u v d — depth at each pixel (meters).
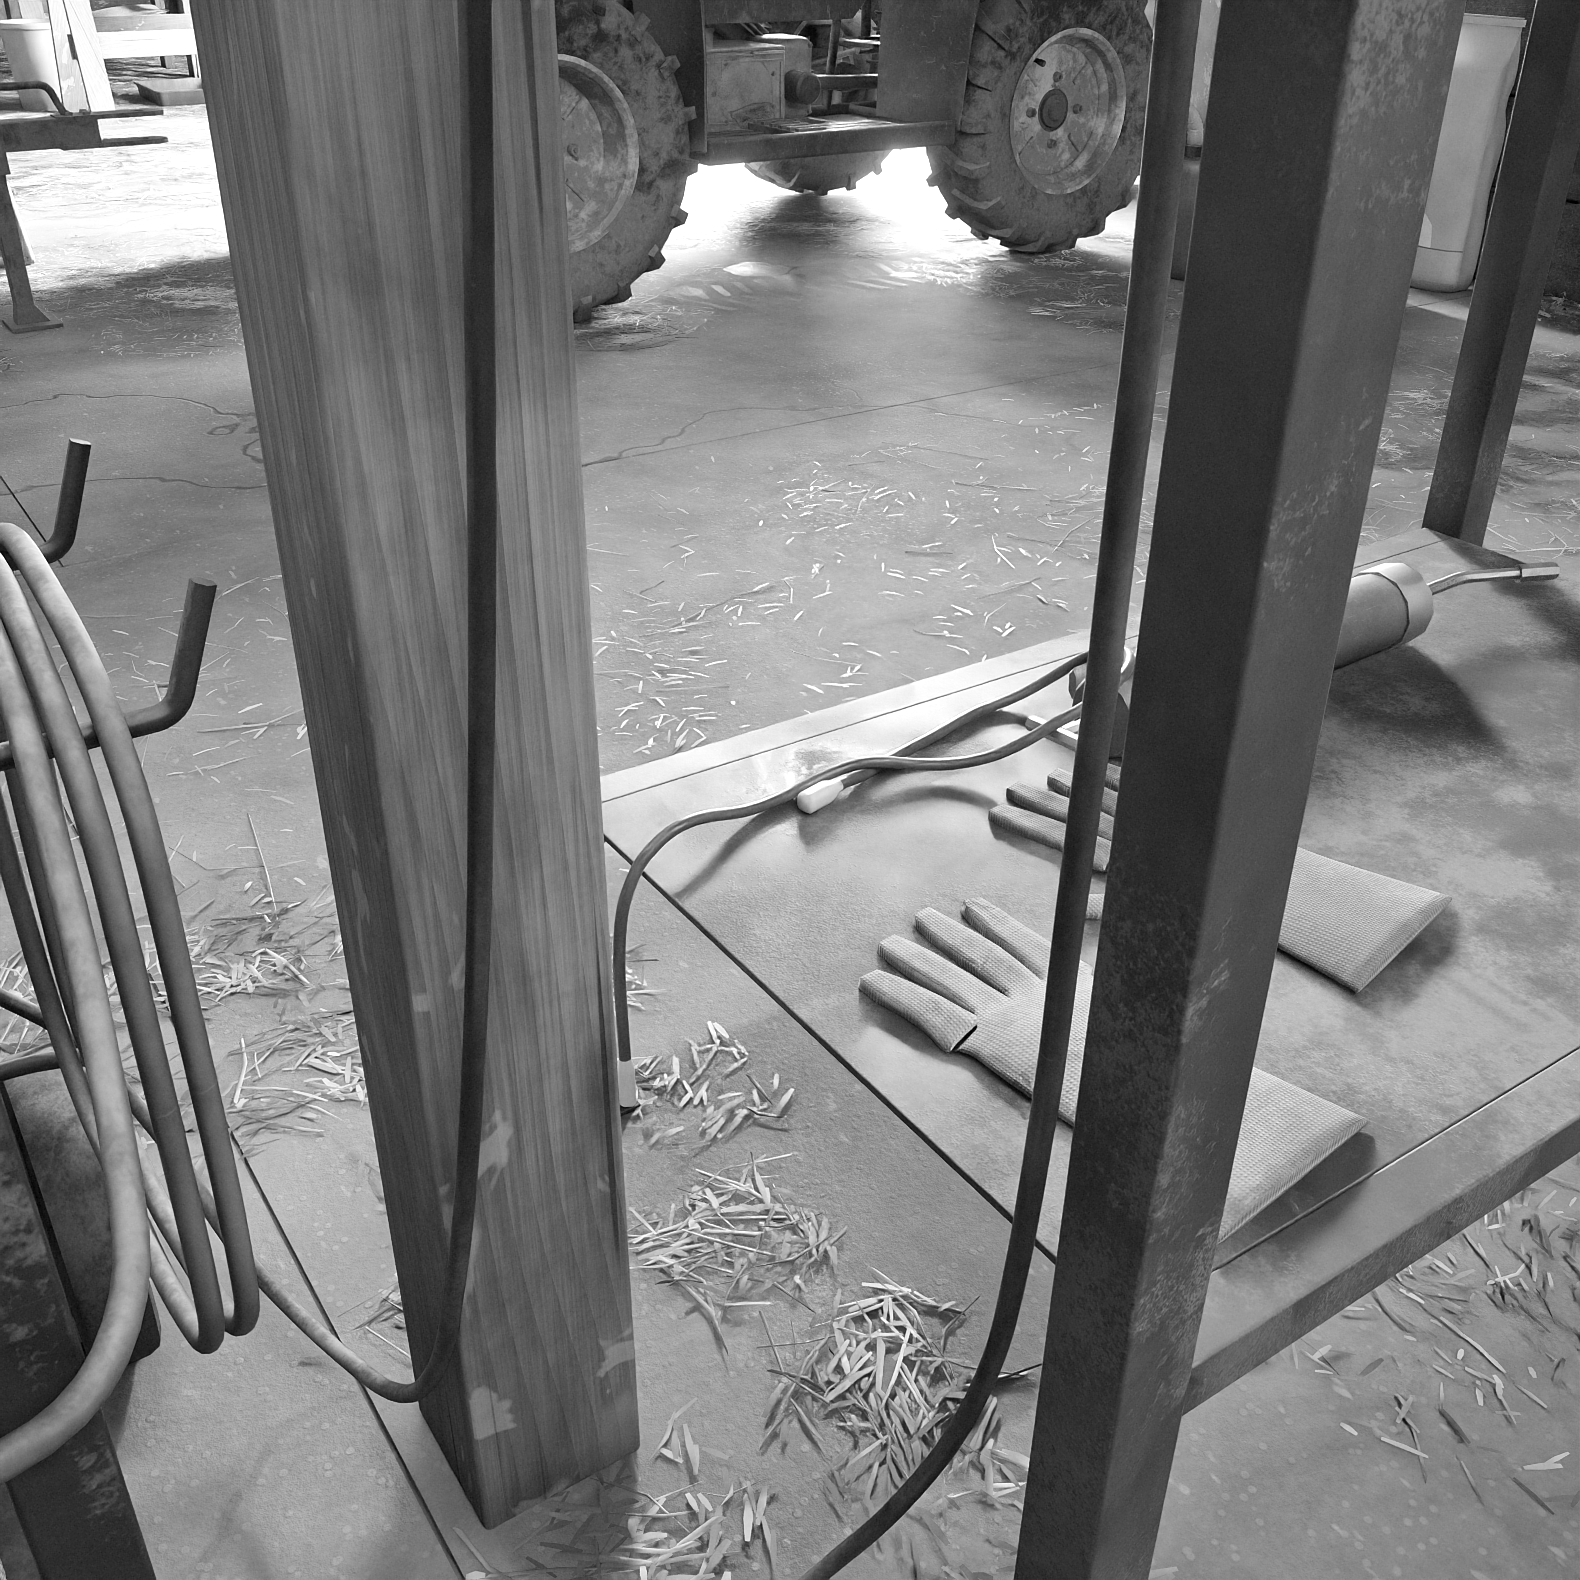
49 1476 0.369
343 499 0.514
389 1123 0.709
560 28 2.669
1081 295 3.176
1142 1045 0.496
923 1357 0.878
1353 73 0.345
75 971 0.420
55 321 2.905
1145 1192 0.515
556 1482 0.797
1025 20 3.219
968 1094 0.731
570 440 0.550
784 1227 0.966
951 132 3.234
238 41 0.472
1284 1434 0.839
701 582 1.859
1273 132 0.363
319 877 1.301
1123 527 0.382
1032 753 1.020
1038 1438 0.617
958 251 3.571
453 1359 0.733
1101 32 3.355
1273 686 0.427
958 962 0.819
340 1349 0.826
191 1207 0.510
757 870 0.896
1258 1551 0.779
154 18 6.008
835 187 4.172
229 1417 0.842
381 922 0.619
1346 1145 0.703
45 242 3.582
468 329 0.444
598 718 1.554
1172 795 0.453
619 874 1.309
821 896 0.873
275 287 0.508
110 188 4.221
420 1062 0.633
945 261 3.459
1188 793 0.447
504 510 0.548
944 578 1.876
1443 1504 0.803
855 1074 0.747
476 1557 0.773
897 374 2.662
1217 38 0.369
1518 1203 0.988
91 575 1.862
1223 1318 0.617
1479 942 0.840
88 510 2.055
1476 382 1.313
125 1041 1.115
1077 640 1.174
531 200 0.506
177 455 2.255
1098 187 3.524
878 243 3.643
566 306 0.528
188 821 1.377
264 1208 0.976
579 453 0.555
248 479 2.166
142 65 7.052
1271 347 0.380
